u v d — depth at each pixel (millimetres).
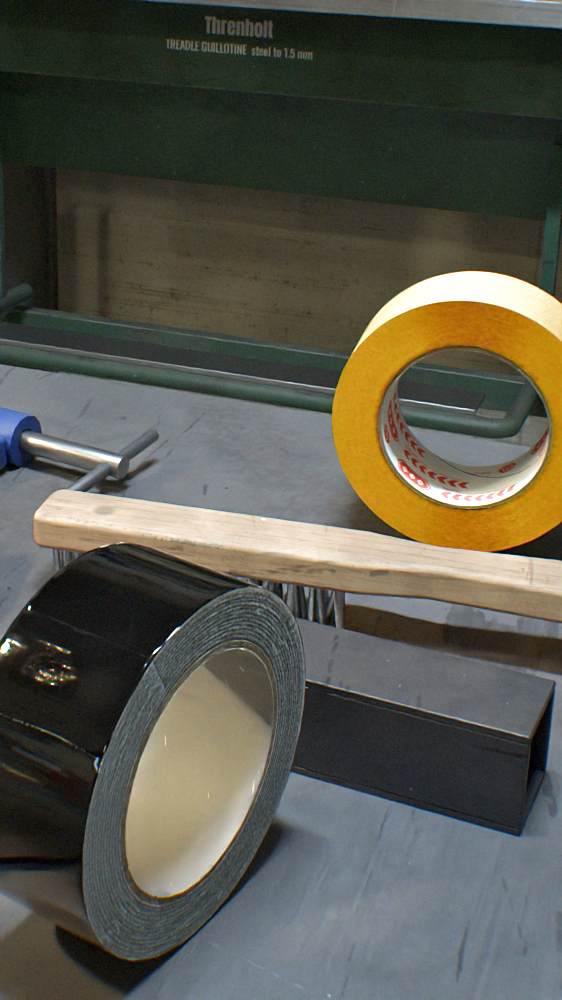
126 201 3157
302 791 547
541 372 683
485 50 2263
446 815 535
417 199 2588
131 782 426
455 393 2318
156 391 913
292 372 2389
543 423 2988
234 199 3070
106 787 416
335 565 630
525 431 3006
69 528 659
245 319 3146
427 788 535
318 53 2355
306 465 815
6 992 452
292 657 491
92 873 419
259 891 496
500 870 508
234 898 493
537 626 660
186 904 468
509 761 517
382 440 715
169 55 2443
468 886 500
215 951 470
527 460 734
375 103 2501
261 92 2408
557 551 727
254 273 3106
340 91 2361
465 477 745
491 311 680
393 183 2585
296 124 2579
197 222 3115
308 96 2383
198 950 470
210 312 3169
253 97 2575
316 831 525
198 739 505
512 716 523
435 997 453
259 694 489
